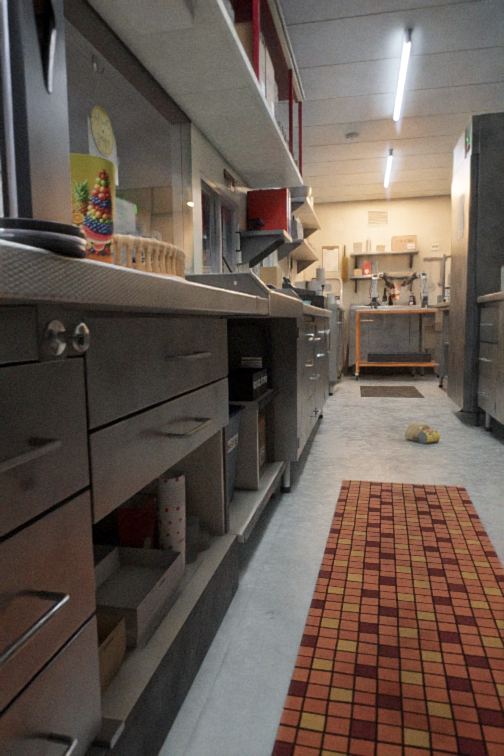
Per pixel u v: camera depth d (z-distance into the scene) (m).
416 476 2.433
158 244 0.751
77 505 0.655
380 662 1.103
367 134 4.529
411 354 6.239
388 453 2.863
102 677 0.788
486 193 3.344
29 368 0.559
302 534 1.788
